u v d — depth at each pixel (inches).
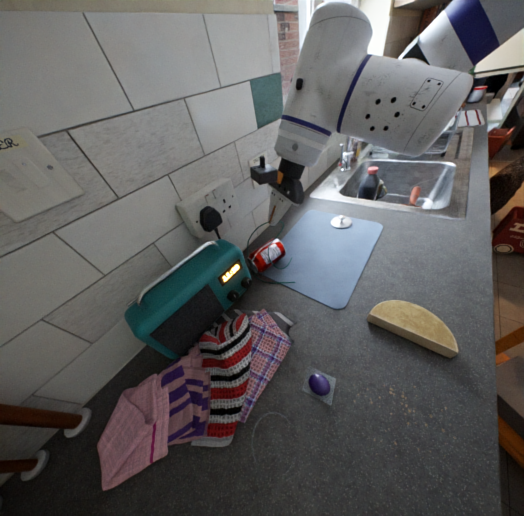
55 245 10.99
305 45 11.10
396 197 38.27
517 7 9.34
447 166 31.58
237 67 16.35
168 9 11.83
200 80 14.34
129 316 13.15
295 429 11.87
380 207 26.22
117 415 13.44
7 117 8.47
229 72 15.92
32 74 8.63
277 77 20.31
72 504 11.34
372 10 39.89
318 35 10.40
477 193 24.70
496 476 9.32
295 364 14.46
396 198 38.03
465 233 20.39
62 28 8.86
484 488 9.15
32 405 12.56
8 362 11.01
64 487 11.94
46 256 10.84
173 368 14.70
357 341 14.80
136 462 11.80
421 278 17.60
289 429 11.92
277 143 14.10
